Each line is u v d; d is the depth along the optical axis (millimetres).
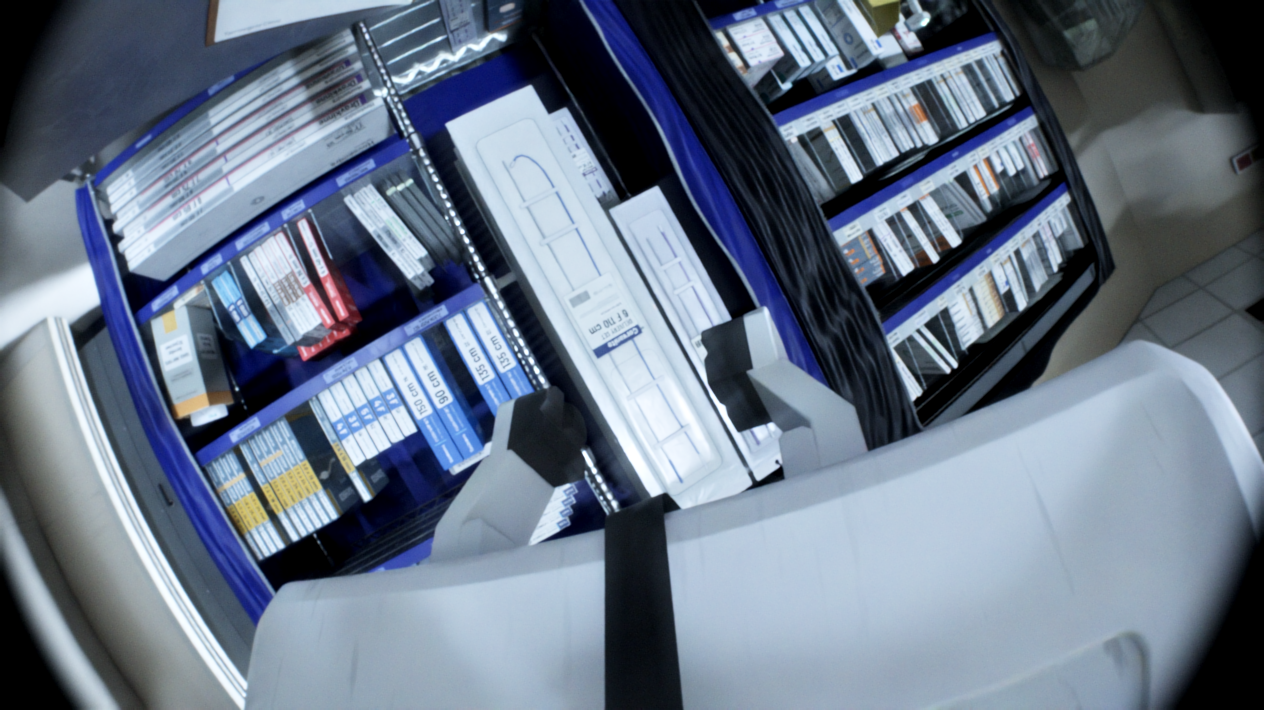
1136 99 2739
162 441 1138
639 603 74
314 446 1405
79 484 1690
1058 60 2933
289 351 1588
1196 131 2521
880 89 1653
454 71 2189
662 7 1452
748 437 1573
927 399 1919
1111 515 51
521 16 1817
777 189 1480
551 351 2038
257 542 1259
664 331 1548
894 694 53
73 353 1822
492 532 115
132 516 1797
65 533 1643
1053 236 1840
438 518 1673
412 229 1424
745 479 1572
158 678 1698
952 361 1664
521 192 1479
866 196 2333
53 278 1527
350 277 1907
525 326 2025
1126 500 51
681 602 75
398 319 1936
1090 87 2915
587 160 1807
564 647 78
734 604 72
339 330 1430
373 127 1486
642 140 1820
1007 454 65
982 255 1695
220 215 1352
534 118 1501
